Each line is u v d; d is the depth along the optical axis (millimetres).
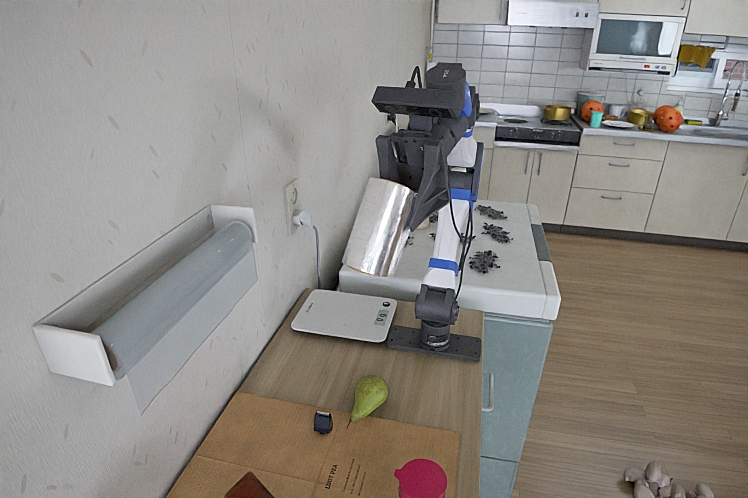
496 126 3278
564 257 3178
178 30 588
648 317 2522
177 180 627
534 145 3209
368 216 582
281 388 858
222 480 674
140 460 602
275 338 994
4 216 384
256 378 881
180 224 639
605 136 3099
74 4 426
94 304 492
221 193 745
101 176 491
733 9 2767
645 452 1706
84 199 471
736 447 1708
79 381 487
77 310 469
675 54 2970
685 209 3187
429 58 3209
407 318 1065
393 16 1962
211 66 674
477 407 817
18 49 377
